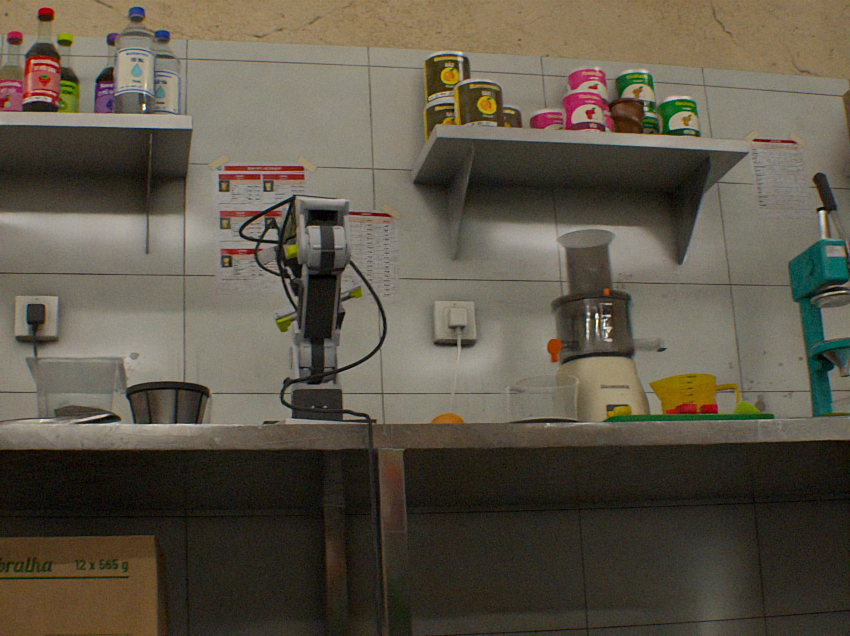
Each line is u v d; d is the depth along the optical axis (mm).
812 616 2827
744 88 3173
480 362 2833
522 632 2687
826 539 2885
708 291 2994
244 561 2612
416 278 2857
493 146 2746
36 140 2584
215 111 2869
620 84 3012
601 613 2732
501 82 3035
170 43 2893
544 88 3055
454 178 2872
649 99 2988
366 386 2766
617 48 3133
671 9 3199
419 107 2974
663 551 2798
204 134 2849
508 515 2751
